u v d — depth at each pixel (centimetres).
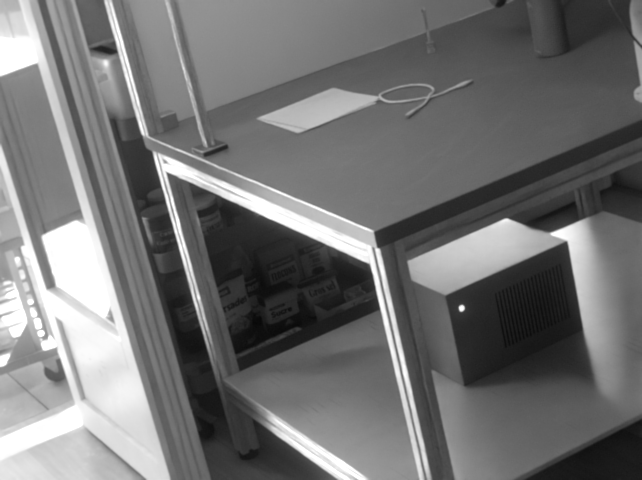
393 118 324.4
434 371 352.0
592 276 381.3
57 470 398.8
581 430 313.3
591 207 417.2
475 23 383.4
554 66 334.2
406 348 276.0
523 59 344.4
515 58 346.6
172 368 354.6
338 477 327.6
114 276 344.6
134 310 348.8
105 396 391.6
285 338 402.2
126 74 349.1
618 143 288.2
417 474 311.2
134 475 387.2
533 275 344.4
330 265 442.0
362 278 436.2
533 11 338.7
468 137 302.1
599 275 380.9
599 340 348.5
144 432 372.5
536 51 343.3
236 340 409.0
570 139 288.0
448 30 382.8
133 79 346.7
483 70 343.2
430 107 326.0
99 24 401.6
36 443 415.8
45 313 503.8
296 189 295.5
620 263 384.8
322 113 337.9
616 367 334.9
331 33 373.3
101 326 366.8
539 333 348.9
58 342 407.3
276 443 386.6
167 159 349.0
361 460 321.4
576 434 312.2
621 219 410.8
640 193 488.4
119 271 344.8
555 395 329.2
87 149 334.8
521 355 347.7
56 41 326.1
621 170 495.6
